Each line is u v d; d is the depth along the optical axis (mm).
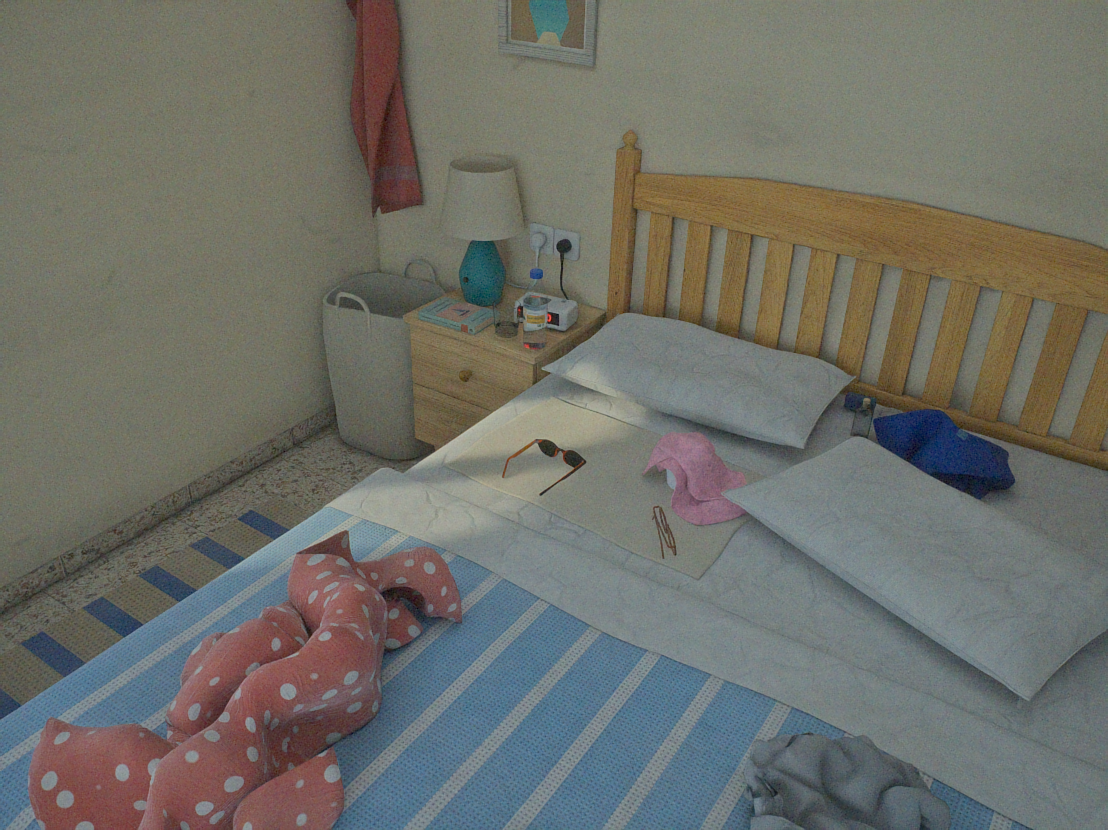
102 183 2306
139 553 2641
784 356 2367
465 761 1394
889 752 1431
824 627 1674
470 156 2708
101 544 2608
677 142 2466
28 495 2386
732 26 2270
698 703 1506
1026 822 1334
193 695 1296
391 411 2976
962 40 2020
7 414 2277
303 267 2944
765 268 2441
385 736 1432
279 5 2583
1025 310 2140
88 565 2590
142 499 2688
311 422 3173
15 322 2226
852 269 2351
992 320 2219
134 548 2659
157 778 1171
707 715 1486
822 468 1900
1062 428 2232
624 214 2585
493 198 2595
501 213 2618
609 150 2583
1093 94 1932
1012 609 1564
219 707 1323
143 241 2447
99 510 2577
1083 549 1892
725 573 1792
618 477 2057
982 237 2122
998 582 1623
